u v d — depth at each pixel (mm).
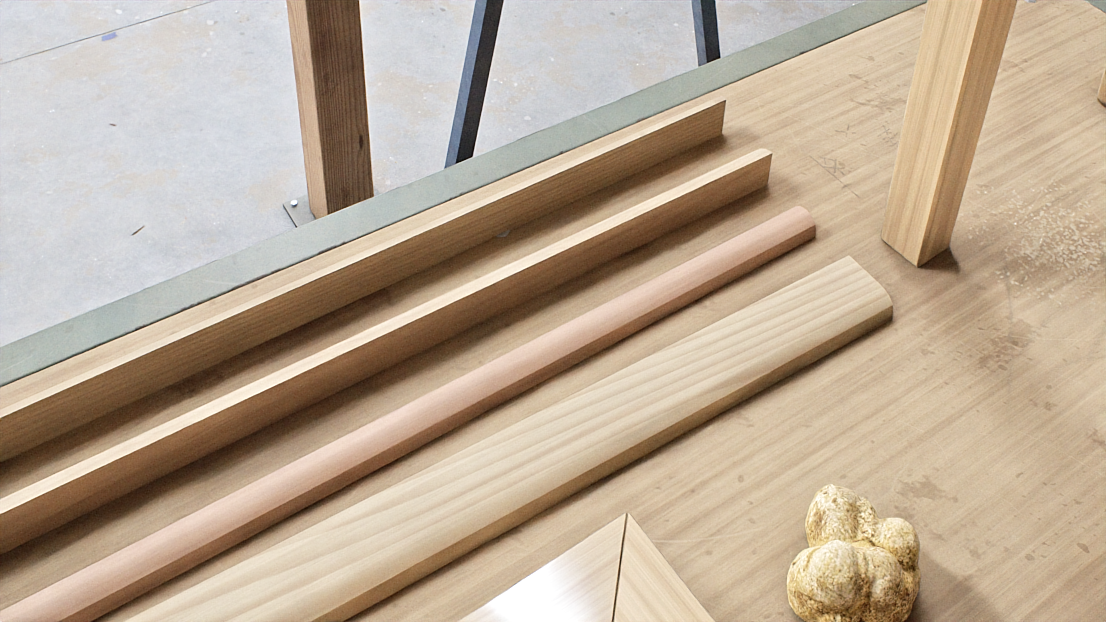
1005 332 547
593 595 390
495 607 385
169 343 495
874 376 524
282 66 2245
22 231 1875
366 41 2320
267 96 2171
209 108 2137
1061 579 449
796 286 549
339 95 1752
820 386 518
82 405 483
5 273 1803
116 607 427
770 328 528
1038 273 578
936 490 478
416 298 550
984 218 607
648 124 658
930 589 444
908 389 518
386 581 431
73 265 1821
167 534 439
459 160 1841
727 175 597
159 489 466
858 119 669
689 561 450
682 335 538
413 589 437
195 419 468
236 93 2174
